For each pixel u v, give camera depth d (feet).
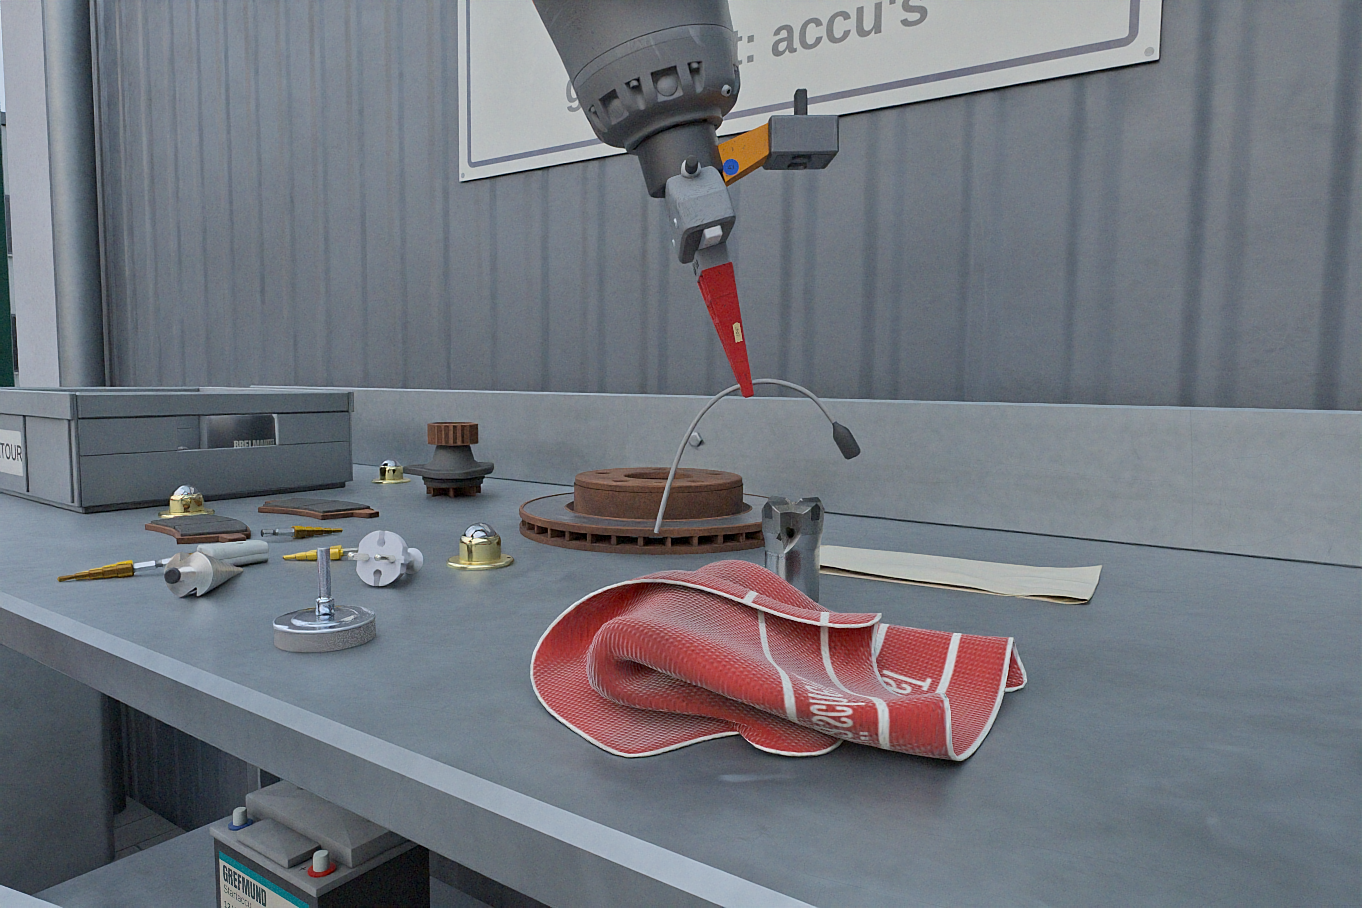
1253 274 2.420
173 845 4.590
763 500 2.852
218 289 5.509
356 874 3.459
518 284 4.021
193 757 6.102
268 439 3.525
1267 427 2.288
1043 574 2.056
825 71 3.084
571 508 2.692
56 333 6.948
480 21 4.030
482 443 3.987
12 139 7.202
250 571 2.042
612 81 1.651
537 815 0.938
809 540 1.754
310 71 4.817
